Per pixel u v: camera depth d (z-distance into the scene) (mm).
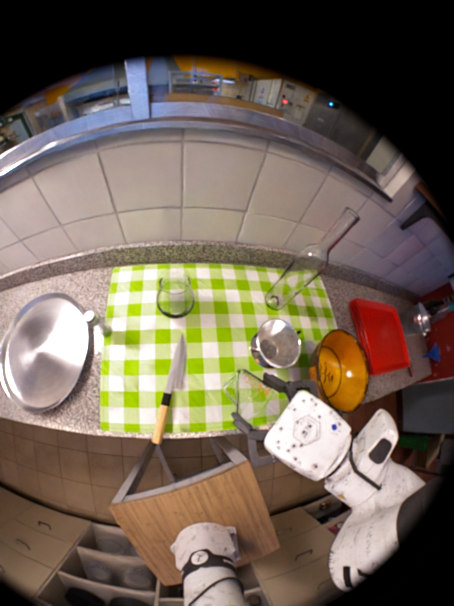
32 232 302
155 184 257
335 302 459
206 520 317
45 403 373
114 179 233
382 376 393
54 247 376
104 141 152
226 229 379
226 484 345
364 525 62
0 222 231
